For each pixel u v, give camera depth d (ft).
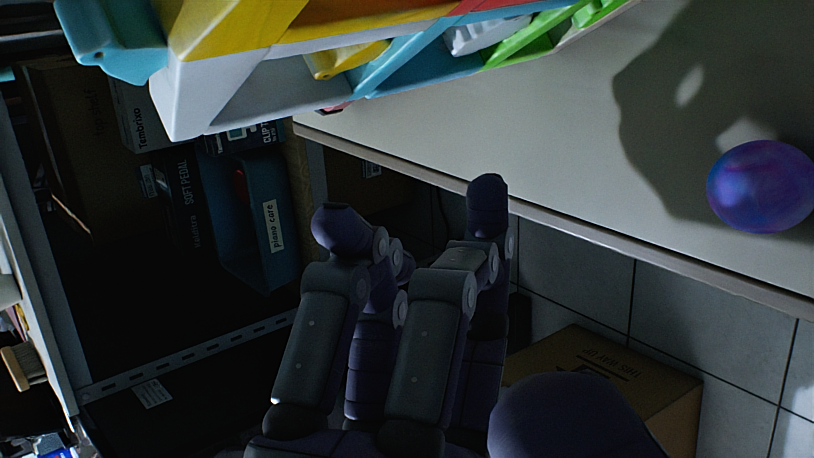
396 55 0.771
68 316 4.005
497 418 0.301
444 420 0.803
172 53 0.558
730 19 0.864
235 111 0.777
